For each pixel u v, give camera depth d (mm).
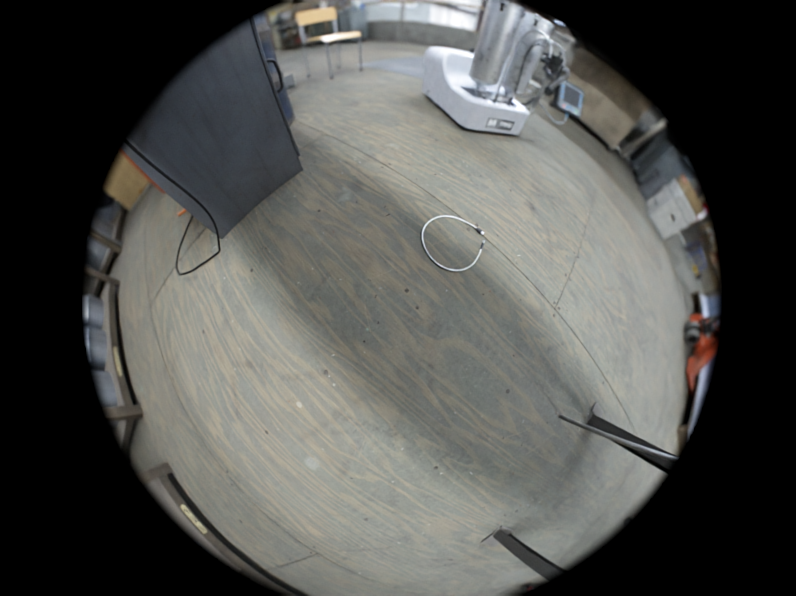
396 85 947
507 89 574
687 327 557
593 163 905
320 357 482
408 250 570
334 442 424
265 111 344
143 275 490
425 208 614
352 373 477
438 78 672
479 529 344
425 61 660
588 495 346
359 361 486
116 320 399
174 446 322
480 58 418
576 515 317
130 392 325
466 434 446
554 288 570
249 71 201
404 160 676
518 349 512
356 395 463
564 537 278
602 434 288
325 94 888
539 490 382
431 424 452
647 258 700
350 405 455
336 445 422
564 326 537
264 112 344
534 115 1003
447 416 459
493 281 561
